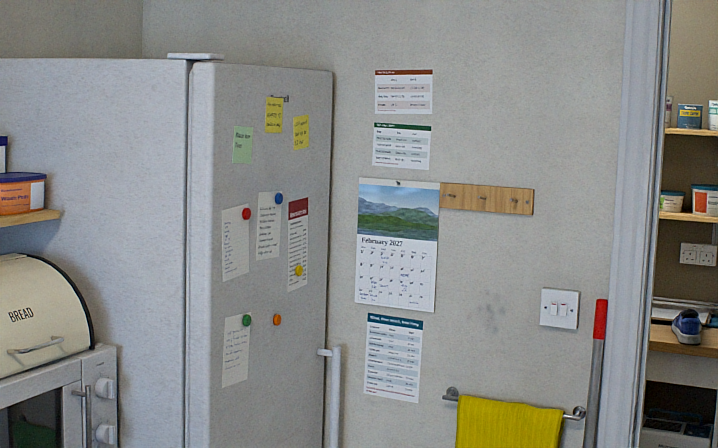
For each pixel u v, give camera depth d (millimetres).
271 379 2204
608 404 2185
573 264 2204
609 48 2124
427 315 2367
